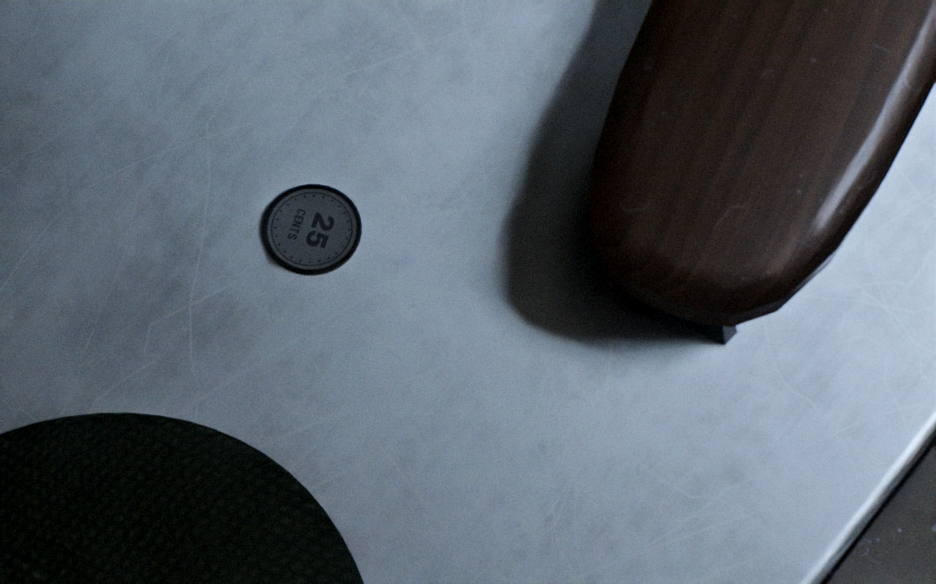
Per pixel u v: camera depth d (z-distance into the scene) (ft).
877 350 1.913
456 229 1.966
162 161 2.002
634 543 1.905
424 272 1.962
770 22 1.827
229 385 1.962
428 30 1.998
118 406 1.968
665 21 1.838
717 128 1.817
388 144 1.984
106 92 2.018
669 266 1.803
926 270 1.920
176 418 1.769
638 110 1.827
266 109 2.001
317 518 1.707
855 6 1.822
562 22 1.987
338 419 1.948
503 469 1.926
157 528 1.666
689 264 1.801
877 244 1.928
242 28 2.015
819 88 1.814
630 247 1.809
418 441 1.938
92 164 2.008
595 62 1.979
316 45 2.006
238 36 2.014
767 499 1.901
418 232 1.968
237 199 1.989
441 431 1.937
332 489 1.938
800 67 1.818
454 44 1.994
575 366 1.935
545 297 1.948
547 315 1.945
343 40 2.004
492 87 1.984
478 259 1.959
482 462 1.929
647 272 1.807
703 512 1.904
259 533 1.672
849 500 1.894
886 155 1.806
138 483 1.688
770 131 1.812
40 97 2.023
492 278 1.955
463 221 1.966
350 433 1.945
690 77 1.826
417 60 1.995
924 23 1.815
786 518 1.896
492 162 1.972
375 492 1.934
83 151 2.011
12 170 2.014
